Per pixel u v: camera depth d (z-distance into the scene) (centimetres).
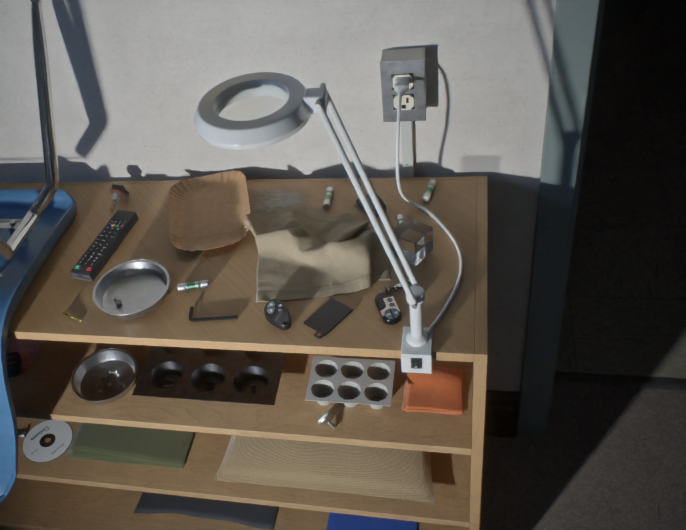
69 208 156.7
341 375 147.5
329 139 150.0
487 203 140.3
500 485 187.6
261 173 159.2
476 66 133.2
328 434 142.4
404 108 136.6
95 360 164.6
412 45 133.2
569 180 142.9
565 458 189.5
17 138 167.5
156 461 173.6
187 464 172.3
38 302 143.5
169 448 175.5
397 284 129.3
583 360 208.9
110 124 159.3
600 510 178.6
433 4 127.6
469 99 137.7
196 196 157.8
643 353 206.9
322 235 141.9
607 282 226.8
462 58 132.8
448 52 132.7
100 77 152.0
